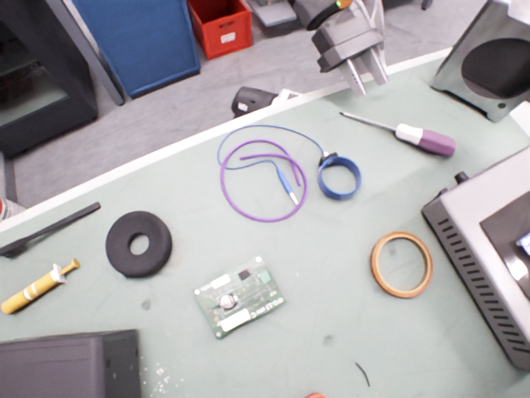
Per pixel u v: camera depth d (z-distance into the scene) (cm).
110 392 25.4
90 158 147.4
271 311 36.0
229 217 40.6
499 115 44.3
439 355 33.3
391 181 42.2
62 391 23.8
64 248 39.2
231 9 173.3
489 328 34.2
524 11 33.1
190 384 32.9
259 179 42.6
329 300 36.4
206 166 43.5
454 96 48.4
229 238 39.5
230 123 46.4
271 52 172.4
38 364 24.7
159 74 153.2
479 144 44.6
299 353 34.1
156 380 33.0
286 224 40.1
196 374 33.3
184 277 37.7
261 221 40.0
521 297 29.9
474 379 32.1
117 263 36.1
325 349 34.2
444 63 47.9
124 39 124.4
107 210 41.2
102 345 26.1
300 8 39.9
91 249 39.1
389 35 179.5
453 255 36.1
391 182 42.2
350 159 41.2
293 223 40.2
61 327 35.2
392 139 44.9
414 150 44.2
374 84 49.1
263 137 45.2
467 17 189.2
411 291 35.5
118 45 125.6
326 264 38.1
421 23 185.2
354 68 40.8
